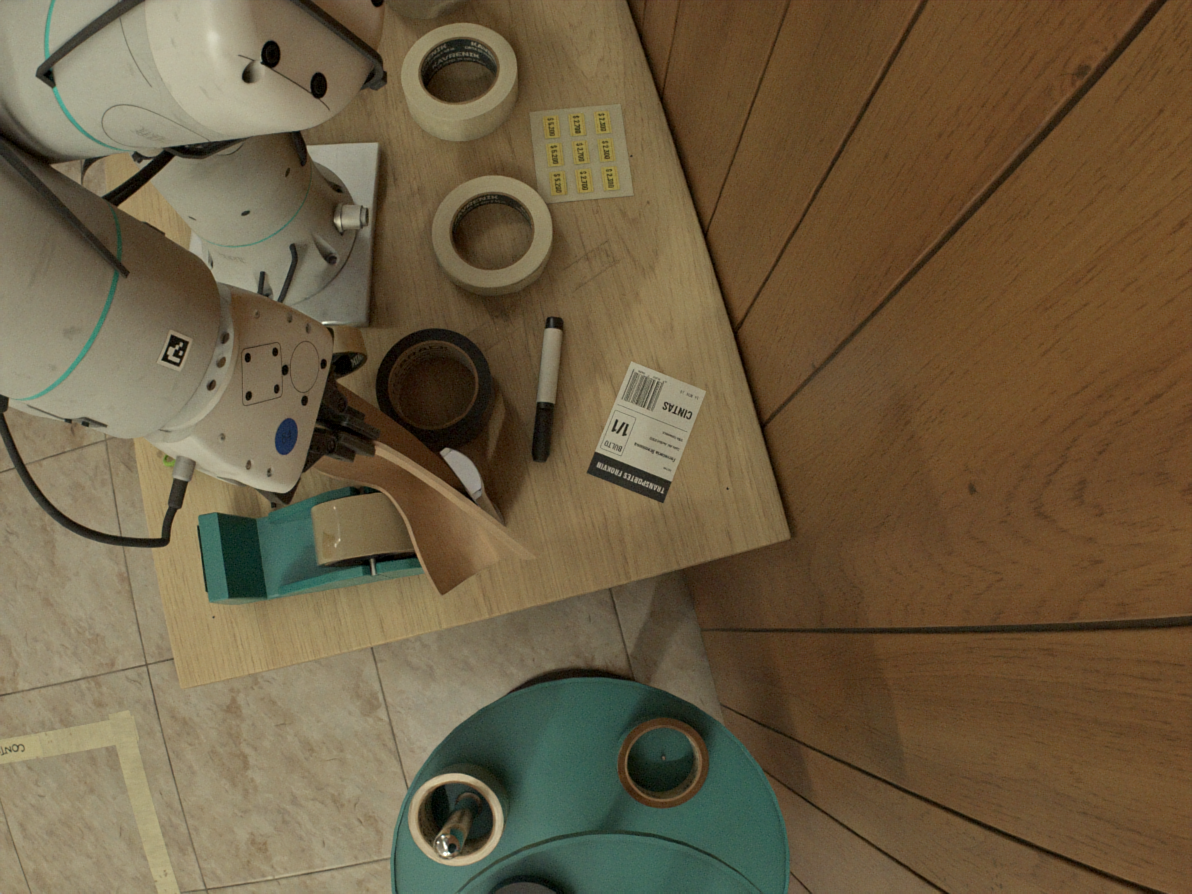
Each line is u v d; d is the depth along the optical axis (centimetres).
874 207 55.5
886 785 80.6
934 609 61.6
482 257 96.5
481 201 96.3
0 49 30.8
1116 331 34.8
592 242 97.0
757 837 106.3
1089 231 34.8
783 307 78.9
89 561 173.8
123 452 177.4
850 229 60.2
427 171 97.9
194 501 91.8
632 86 100.1
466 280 93.5
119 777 167.3
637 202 97.9
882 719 78.0
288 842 166.7
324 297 93.8
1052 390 41.0
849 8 50.2
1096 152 32.7
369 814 168.2
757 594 117.4
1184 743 34.5
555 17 101.3
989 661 54.3
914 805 73.7
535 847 63.2
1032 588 47.1
